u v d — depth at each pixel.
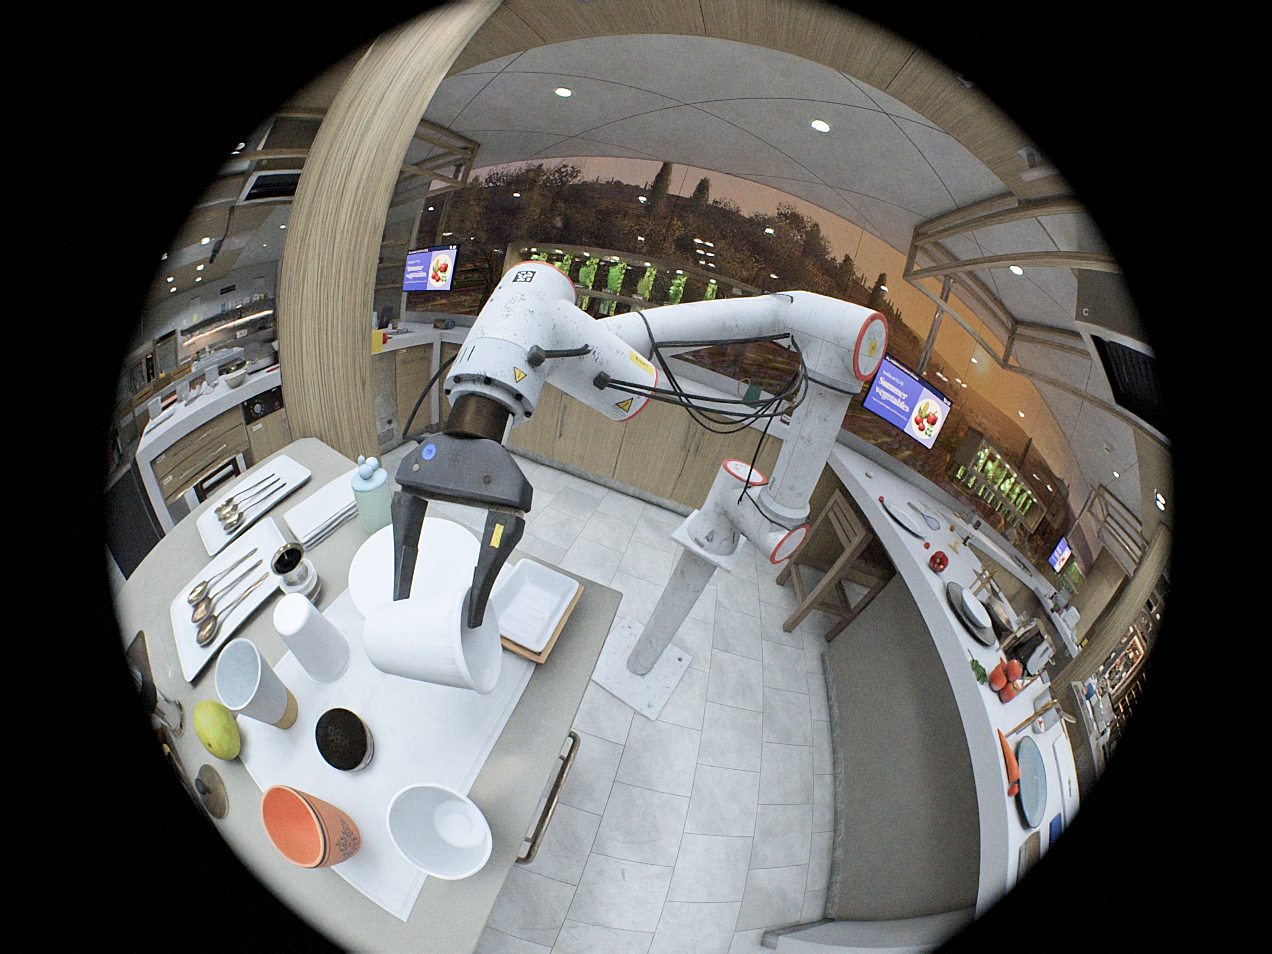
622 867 0.519
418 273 1.796
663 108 0.666
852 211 1.060
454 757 0.197
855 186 0.792
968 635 0.503
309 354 0.391
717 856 0.576
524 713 0.265
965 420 1.580
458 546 0.411
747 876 0.490
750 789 0.827
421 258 1.715
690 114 0.684
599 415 2.029
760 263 1.589
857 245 1.286
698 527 0.775
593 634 0.375
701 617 1.568
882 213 0.888
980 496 1.792
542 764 0.224
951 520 1.654
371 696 0.204
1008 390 1.248
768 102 0.435
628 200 1.517
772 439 1.827
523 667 0.309
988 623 0.510
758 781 0.858
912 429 1.602
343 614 0.258
